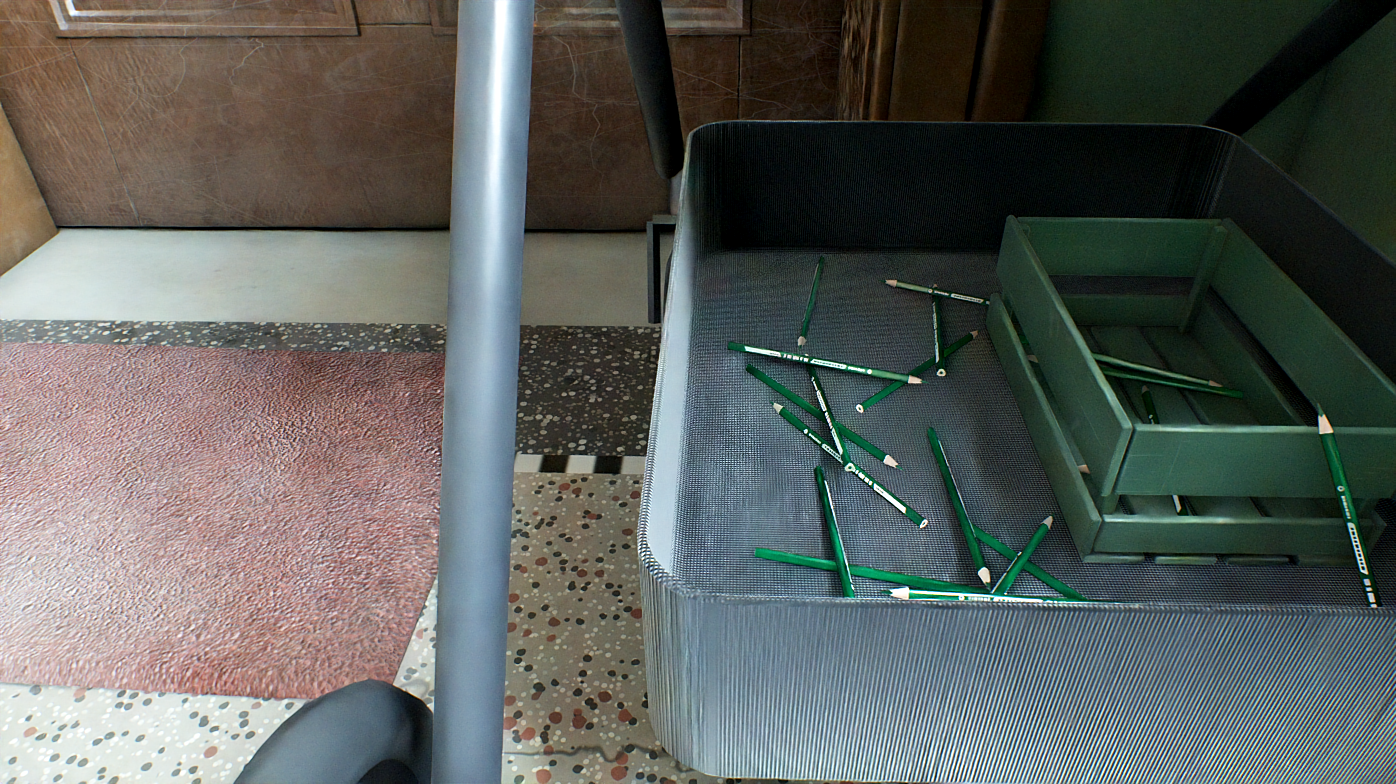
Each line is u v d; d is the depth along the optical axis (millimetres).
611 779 517
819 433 495
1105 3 719
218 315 935
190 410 787
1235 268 514
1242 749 312
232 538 660
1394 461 376
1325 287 497
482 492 282
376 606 607
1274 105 600
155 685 565
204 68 976
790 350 562
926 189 638
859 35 791
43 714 552
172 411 786
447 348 281
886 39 730
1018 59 724
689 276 567
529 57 278
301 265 1022
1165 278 631
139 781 516
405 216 1070
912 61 739
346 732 297
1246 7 716
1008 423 501
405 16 939
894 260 655
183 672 567
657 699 327
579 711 553
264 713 553
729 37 940
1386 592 401
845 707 305
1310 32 539
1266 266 484
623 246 1053
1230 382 518
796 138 620
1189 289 619
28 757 529
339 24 944
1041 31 712
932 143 619
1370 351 461
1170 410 501
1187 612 273
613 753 530
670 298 425
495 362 279
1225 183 601
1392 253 666
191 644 582
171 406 792
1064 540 429
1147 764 319
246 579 627
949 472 458
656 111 625
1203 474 383
